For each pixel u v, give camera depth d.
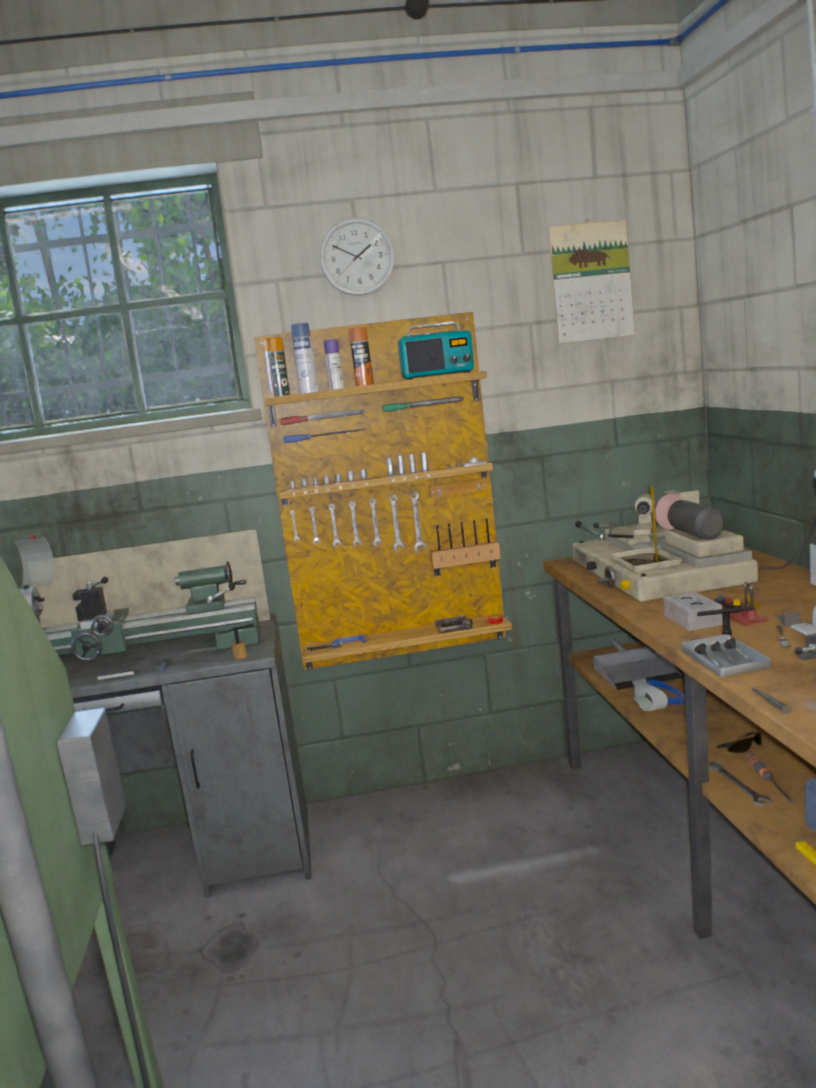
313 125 2.781
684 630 2.201
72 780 1.165
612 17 2.847
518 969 2.196
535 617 3.224
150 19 2.644
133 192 2.883
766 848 1.825
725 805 2.005
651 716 2.545
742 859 2.535
